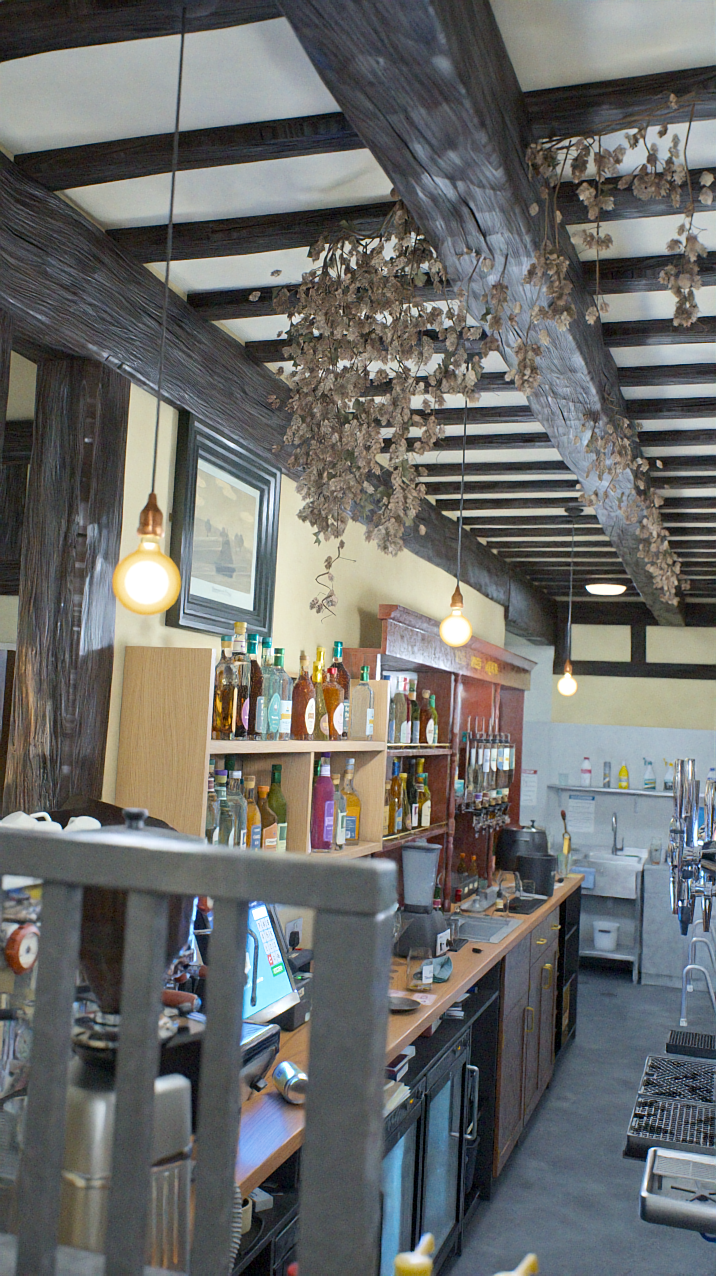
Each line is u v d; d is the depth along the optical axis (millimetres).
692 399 3812
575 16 1825
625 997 8191
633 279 2743
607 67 1959
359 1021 925
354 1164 916
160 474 2999
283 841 3364
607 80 1996
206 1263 962
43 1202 1015
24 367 3361
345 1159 918
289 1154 2348
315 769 3987
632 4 1787
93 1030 1416
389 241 2454
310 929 4170
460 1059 3948
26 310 2370
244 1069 2221
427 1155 3538
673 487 5018
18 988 1760
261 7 1785
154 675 2811
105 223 2692
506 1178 4760
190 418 3076
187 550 3086
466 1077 4048
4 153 2350
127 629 2856
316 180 2423
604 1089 6030
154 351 2884
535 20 1840
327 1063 930
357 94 1663
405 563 5243
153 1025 1010
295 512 3921
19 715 2641
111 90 2113
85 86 2104
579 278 2709
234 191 2493
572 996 7041
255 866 965
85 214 2644
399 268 2333
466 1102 4059
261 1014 2757
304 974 3826
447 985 3818
